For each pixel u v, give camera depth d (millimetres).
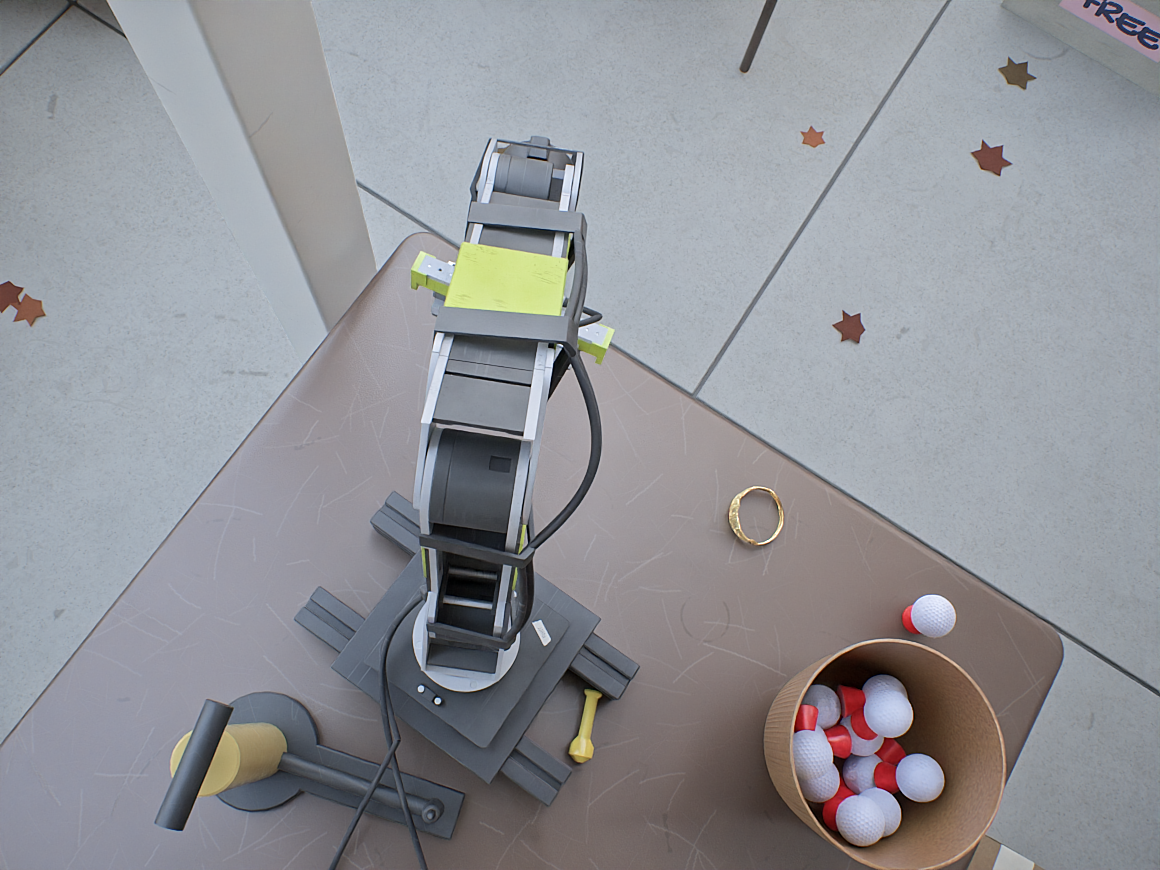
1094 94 2103
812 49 2069
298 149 908
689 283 1892
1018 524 1817
